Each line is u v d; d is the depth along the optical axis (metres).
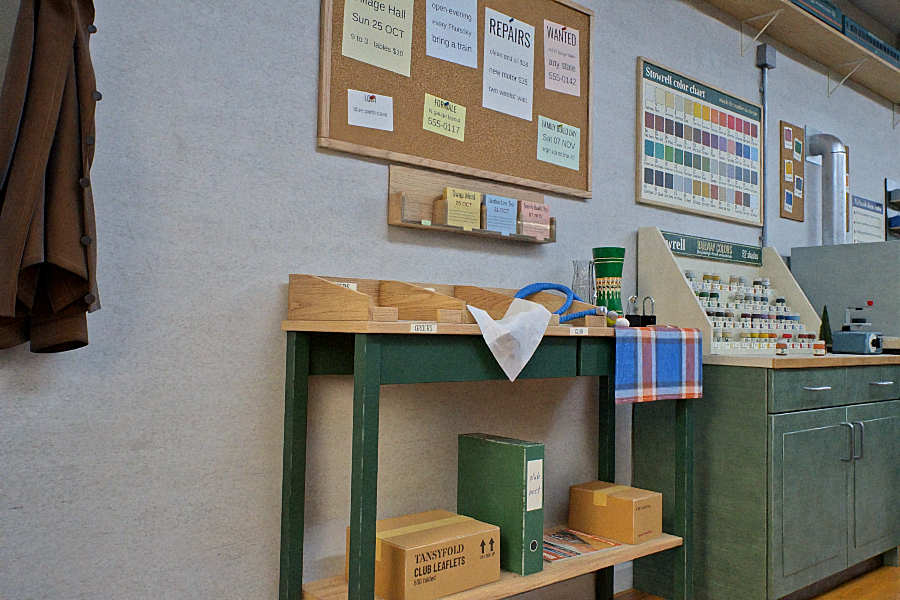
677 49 2.919
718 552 2.400
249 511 1.744
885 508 2.816
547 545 2.130
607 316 2.039
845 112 3.900
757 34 3.325
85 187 1.366
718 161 3.071
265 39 1.797
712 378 2.443
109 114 1.565
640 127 2.722
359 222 1.957
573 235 2.500
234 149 1.740
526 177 2.345
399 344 1.597
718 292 2.789
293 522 1.744
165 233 1.634
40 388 1.471
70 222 1.354
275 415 1.792
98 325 1.542
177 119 1.657
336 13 1.912
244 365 1.744
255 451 1.757
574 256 2.501
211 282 1.698
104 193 1.555
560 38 2.461
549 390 2.408
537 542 1.911
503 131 2.285
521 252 2.340
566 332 1.902
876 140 4.153
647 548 2.150
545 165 2.402
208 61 1.705
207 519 1.680
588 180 2.523
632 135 2.721
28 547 1.452
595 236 2.574
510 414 2.294
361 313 1.554
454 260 2.163
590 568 1.987
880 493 2.789
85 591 1.515
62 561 1.489
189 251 1.667
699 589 2.444
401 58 2.040
